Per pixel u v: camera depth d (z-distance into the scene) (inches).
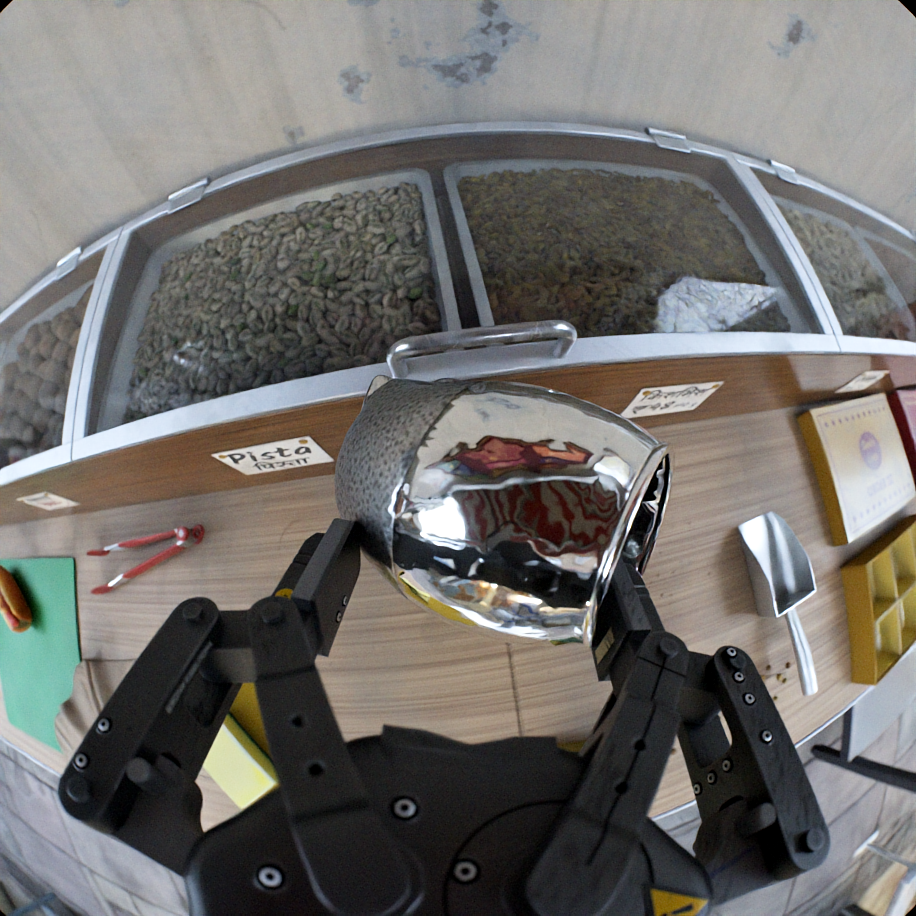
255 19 6.05
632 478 3.50
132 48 4.78
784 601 11.91
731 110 10.37
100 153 8.23
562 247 11.40
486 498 3.48
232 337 11.02
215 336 11.11
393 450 4.14
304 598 3.21
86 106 5.82
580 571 3.36
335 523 4.32
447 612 3.98
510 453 3.58
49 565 13.59
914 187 9.11
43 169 6.96
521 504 3.41
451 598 3.76
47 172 7.24
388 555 4.10
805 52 5.39
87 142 7.35
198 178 11.99
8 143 4.48
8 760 28.19
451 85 10.73
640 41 8.08
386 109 11.47
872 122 6.84
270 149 11.97
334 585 3.75
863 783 26.06
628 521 3.28
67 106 5.21
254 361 10.92
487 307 10.38
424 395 4.58
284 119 10.77
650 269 11.09
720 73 8.55
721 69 8.33
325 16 6.81
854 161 10.15
